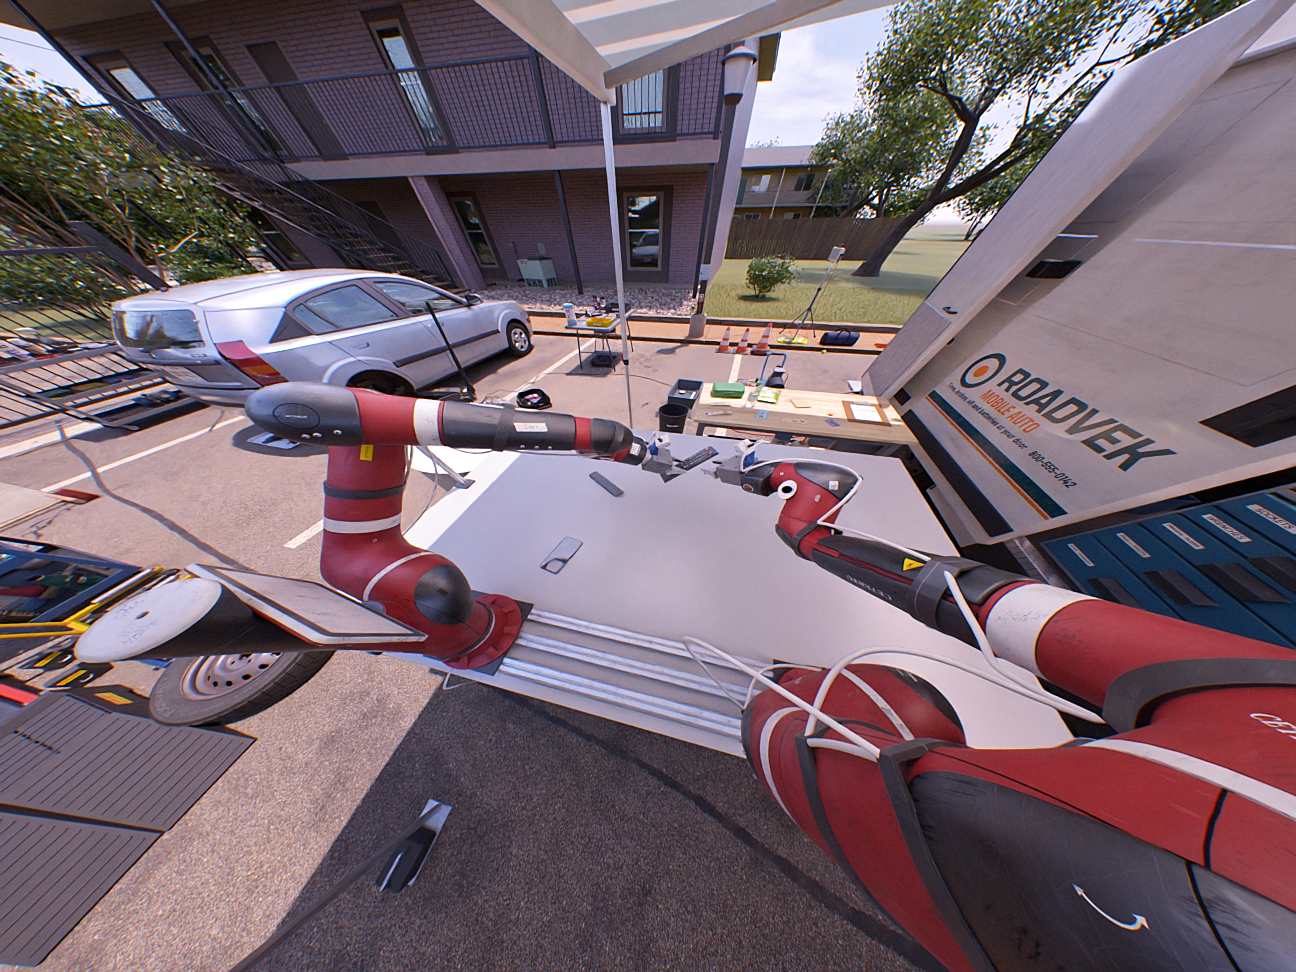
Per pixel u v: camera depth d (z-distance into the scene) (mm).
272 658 1275
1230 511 801
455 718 1208
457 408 374
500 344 3921
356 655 1387
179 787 1043
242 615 267
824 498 445
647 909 869
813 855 941
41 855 906
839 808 168
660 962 807
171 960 815
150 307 1817
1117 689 151
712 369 4021
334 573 482
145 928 852
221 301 1864
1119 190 1192
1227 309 813
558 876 914
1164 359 902
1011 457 1259
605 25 747
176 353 1886
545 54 703
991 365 1453
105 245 3052
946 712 346
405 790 1056
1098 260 1142
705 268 3936
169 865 936
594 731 1174
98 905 882
